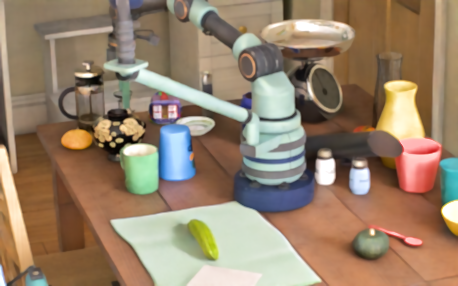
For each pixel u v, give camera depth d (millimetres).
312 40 3348
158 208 2764
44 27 5088
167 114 3266
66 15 5296
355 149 2804
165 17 5440
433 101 4002
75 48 5356
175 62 5409
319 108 3238
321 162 2852
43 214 4601
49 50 5049
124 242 2607
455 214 2618
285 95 2681
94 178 2932
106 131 2970
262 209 2724
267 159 2702
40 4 5244
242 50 2710
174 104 3234
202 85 3226
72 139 3097
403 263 2485
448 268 2459
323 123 3239
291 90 2697
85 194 2845
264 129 2690
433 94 3996
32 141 5305
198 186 2874
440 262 2484
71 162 3028
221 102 2526
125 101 3179
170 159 2897
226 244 2583
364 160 2794
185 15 2859
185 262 2510
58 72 5367
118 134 2965
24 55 5294
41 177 4931
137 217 2714
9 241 2910
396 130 2888
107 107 4975
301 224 2669
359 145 2789
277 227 2659
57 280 3113
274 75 2709
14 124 5362
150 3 2989
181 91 2425
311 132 3181
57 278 3123
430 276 2429
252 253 2541
